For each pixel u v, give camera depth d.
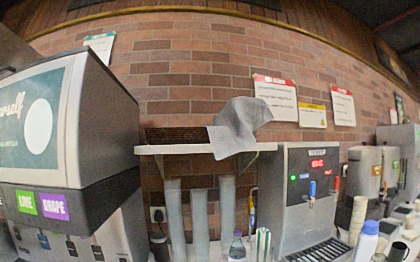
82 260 0.384
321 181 0.645
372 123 1.213
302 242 0.635
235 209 0.899
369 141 1.193
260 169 0.812
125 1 0.723
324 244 0.617
